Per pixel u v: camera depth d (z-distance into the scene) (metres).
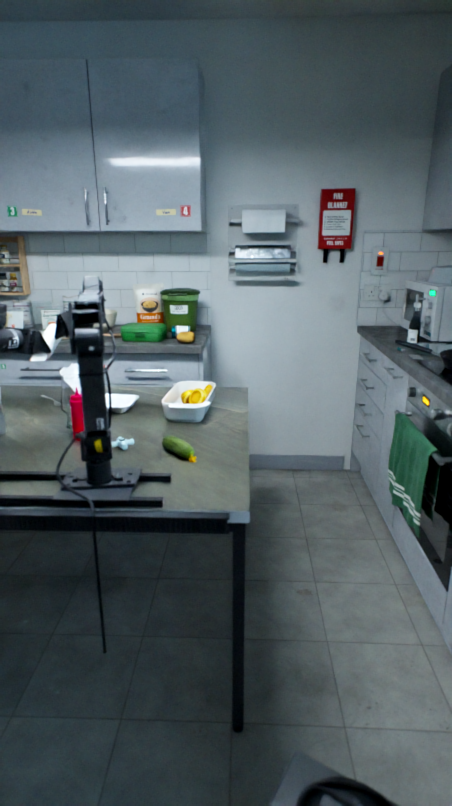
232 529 1.283
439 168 2.492
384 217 2.733
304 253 2.806
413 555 1.974
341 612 1.965
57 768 1.395
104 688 1.637
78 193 2.451
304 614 1.954
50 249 2.849
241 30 2.501
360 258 2.802
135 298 2.728
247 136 2.640
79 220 2.488
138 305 2.735
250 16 2.465
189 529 1.241
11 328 1.522
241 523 1.276
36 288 2.919
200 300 2.900
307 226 2.762
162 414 1.962
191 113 2.325
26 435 1.753
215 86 2.578
